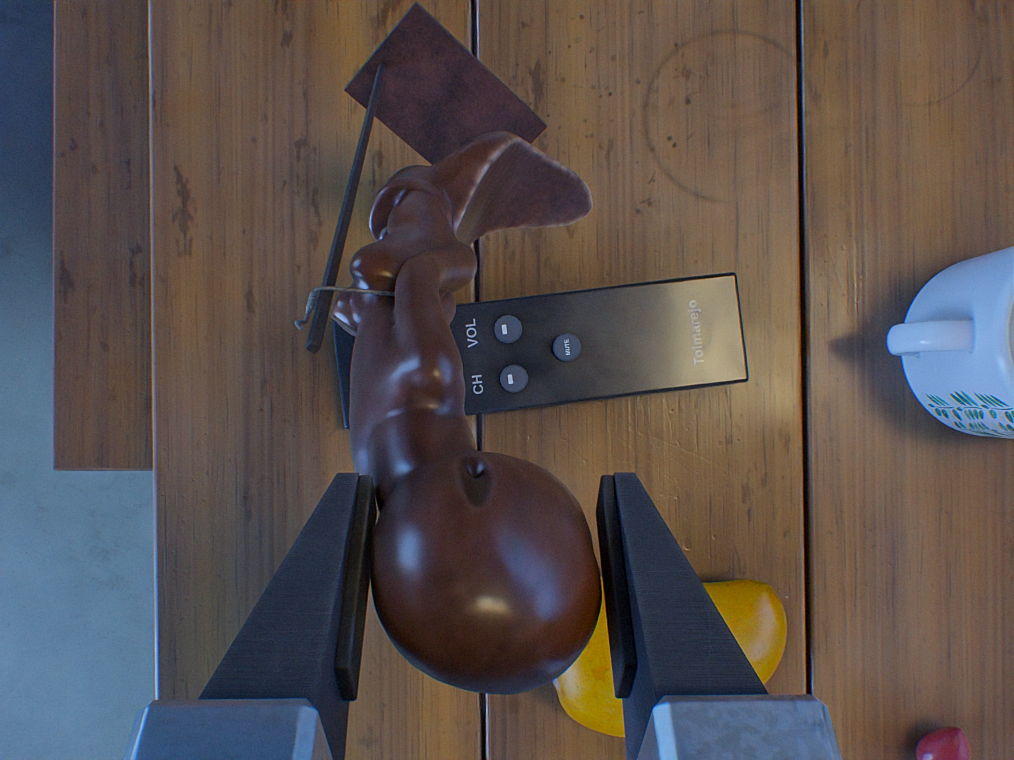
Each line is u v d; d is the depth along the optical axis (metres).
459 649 0.112
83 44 0.727
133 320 0.726
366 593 0.128
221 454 0.427
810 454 0.430
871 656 0.429
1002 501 0.430
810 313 0.430
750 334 0.430
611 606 0.123
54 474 1.173
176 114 0.428
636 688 0.114
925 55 0.431
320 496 0.428
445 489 0.121
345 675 0.114
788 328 0.430
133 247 0.727
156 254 0.428
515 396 0.407
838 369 0.430
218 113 0.428
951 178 0.431
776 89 0.431
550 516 0.123
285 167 0.428
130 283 0.727
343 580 0.120
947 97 0.431
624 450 0.429
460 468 0.127
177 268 0.428
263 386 0.428
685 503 0.429
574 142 0.430
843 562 0.430
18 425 1.173
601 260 0.429
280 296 0.428
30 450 1.173
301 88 0.429
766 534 0.429
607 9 0.430
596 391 0.407
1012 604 0.430
